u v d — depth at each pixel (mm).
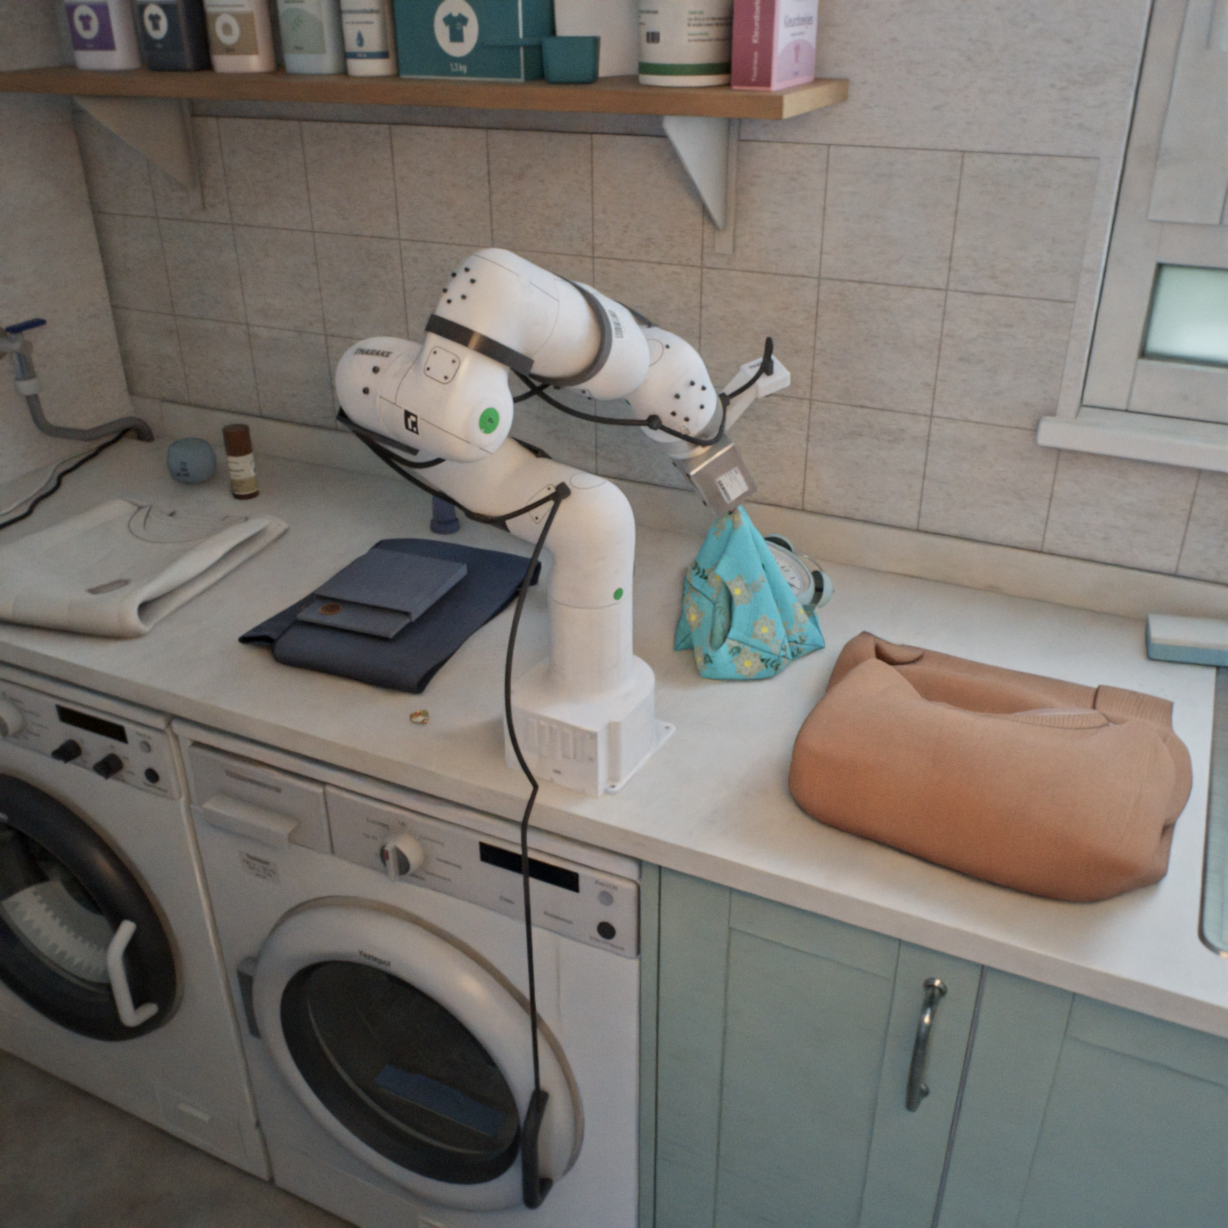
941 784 1002
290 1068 1505
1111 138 1220
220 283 1822
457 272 898
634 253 1500
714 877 1052
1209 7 1157
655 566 1549
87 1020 1706
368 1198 1656
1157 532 1363
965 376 1384
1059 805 964
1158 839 944
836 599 1463
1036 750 1015
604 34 1331
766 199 1397
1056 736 1058
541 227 1542
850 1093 1143
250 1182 1789
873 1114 1142
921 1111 1101
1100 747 1035
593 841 1100
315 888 1387
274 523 1640
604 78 1325
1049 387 1347
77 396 1926
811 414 1488
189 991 1623
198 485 1814
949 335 1371
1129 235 1292
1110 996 922
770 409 1510
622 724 1099
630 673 1144
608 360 974
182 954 1588
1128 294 1317
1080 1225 1086
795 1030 1139
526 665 1331
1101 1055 993
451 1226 1589
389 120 1581
